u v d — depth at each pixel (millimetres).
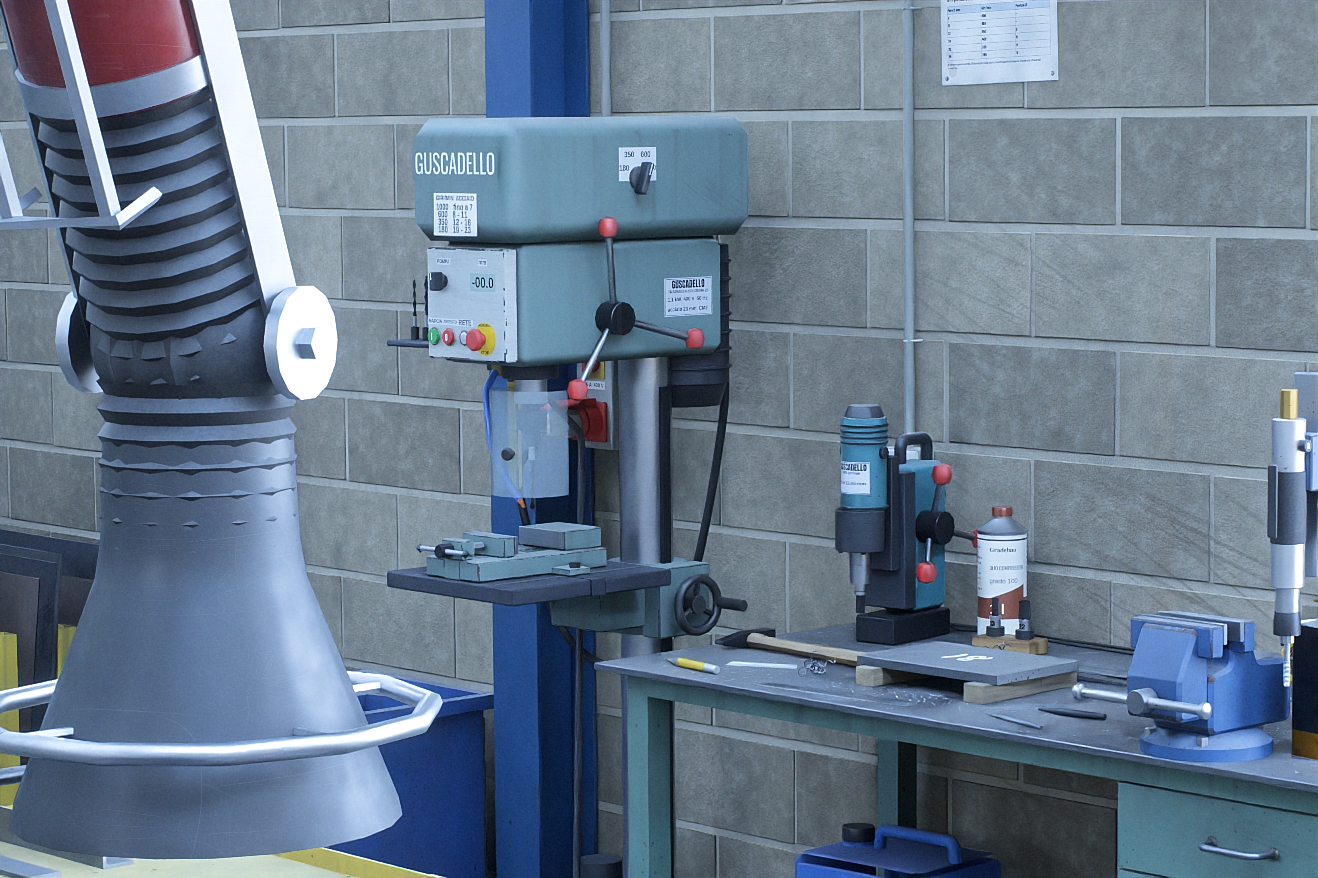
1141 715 4751
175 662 2578
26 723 7370
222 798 2552
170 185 2528
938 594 5913
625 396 6230
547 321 5932
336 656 2674
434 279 5976
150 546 2601
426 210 5990
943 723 5076
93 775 2573
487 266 5906
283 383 2589
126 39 2473
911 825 6094
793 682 5446
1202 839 4776
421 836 6818
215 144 2539
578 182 5921
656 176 6046
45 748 2530
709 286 6192
